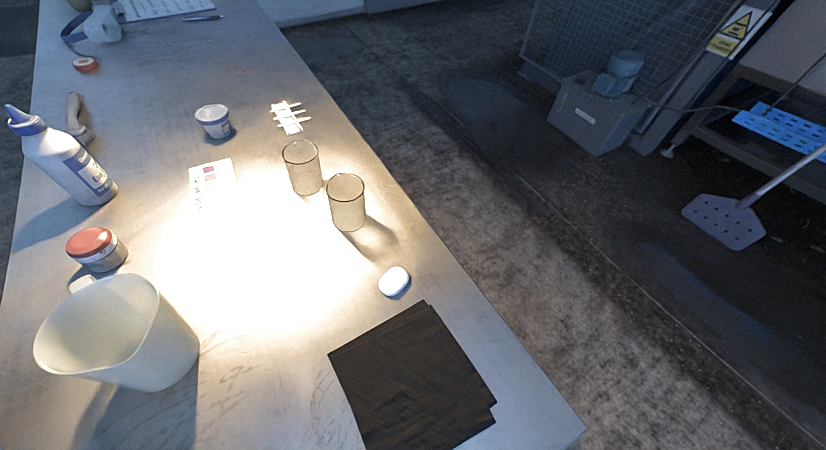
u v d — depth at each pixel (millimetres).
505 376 520
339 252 651
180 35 1187
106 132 848
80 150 641
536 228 1839
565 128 2340
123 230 666
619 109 2021
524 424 480
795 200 2032
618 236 1822
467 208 1913
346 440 461
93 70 1021
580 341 1457
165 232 666
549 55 2742
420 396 494
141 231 666
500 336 559
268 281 607
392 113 2457
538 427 479
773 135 1688
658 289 1628
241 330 551
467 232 1807
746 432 1277
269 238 666
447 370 518
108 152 803
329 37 3186
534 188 2029
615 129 2059
